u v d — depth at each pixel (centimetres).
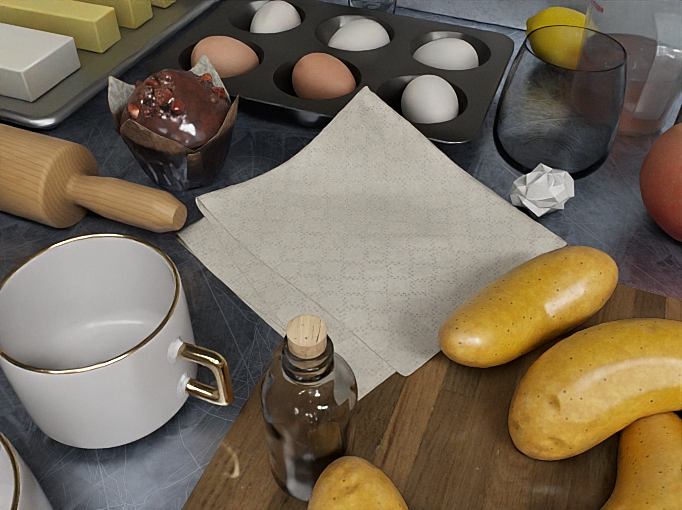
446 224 43.6
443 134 46.5
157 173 45.0
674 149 39.7
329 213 44.4
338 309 38.1
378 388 34.7
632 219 45.1
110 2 63.0
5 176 40.4
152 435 32.7
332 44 56.5
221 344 36.9
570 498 30.4
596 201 46.4
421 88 49.2
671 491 25.9
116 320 36.9
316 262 40.9
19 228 43.6
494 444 32.4
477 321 31.9
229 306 38.9
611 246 43.1
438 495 30.5
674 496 25.7
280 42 56.3
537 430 30.0
